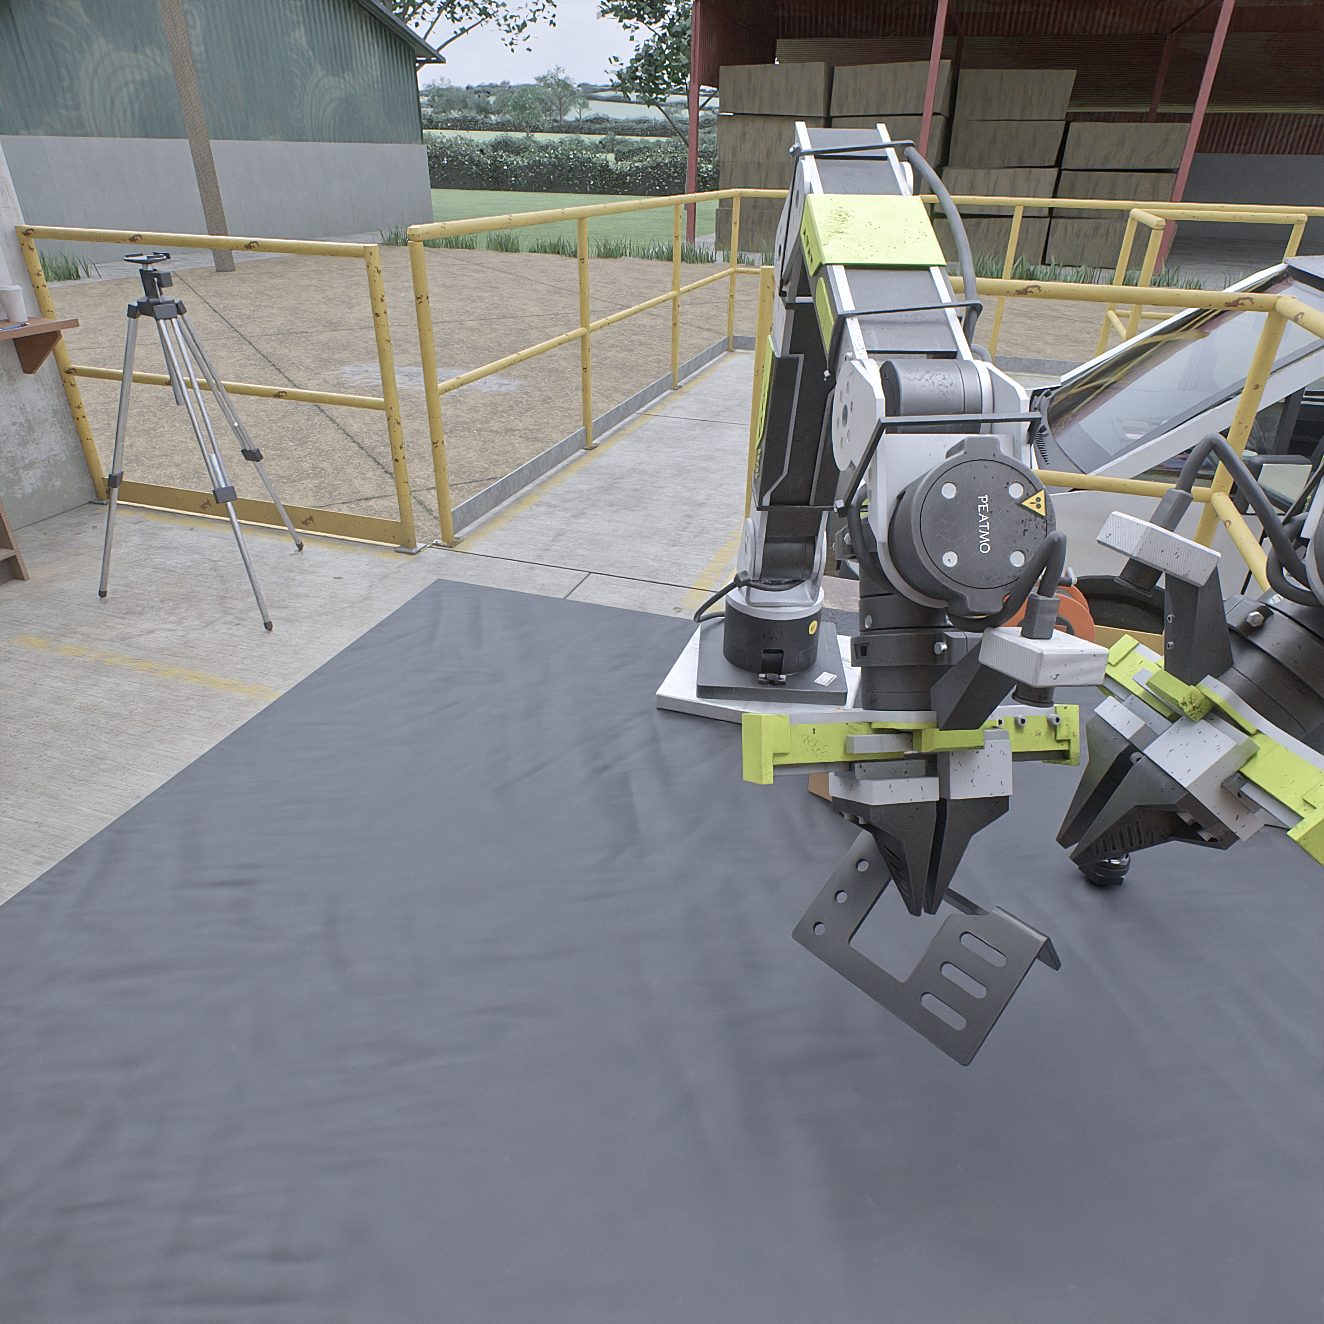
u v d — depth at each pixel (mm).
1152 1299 423
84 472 3794
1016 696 377
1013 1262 436
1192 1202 463
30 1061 521
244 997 563
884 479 400
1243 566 2873
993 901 647
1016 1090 517
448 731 823
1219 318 3395
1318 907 648
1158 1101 512
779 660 884
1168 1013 565
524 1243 440
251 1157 474
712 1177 470
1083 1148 487
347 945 601
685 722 843
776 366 670
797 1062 530
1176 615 408
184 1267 428
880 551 411
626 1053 533
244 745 798
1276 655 387
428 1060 527
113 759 2256
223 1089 508
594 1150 481
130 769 2221
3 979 572
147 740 2330
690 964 592
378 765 776
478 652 953
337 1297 418
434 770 771
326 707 854
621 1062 528
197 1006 557
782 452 721
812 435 717
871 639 437
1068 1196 464
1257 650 396
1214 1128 498
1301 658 382
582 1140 486
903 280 497
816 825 717
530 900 640
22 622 2884
